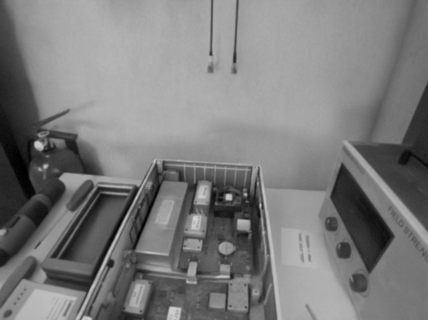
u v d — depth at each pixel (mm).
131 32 529
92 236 381
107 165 739
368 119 583
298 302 296
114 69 579
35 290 259
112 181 512
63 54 566
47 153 594
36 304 245
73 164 626
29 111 661
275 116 607
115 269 269
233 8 485
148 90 602
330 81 545
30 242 364
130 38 536
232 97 592
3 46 563
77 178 518
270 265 248
